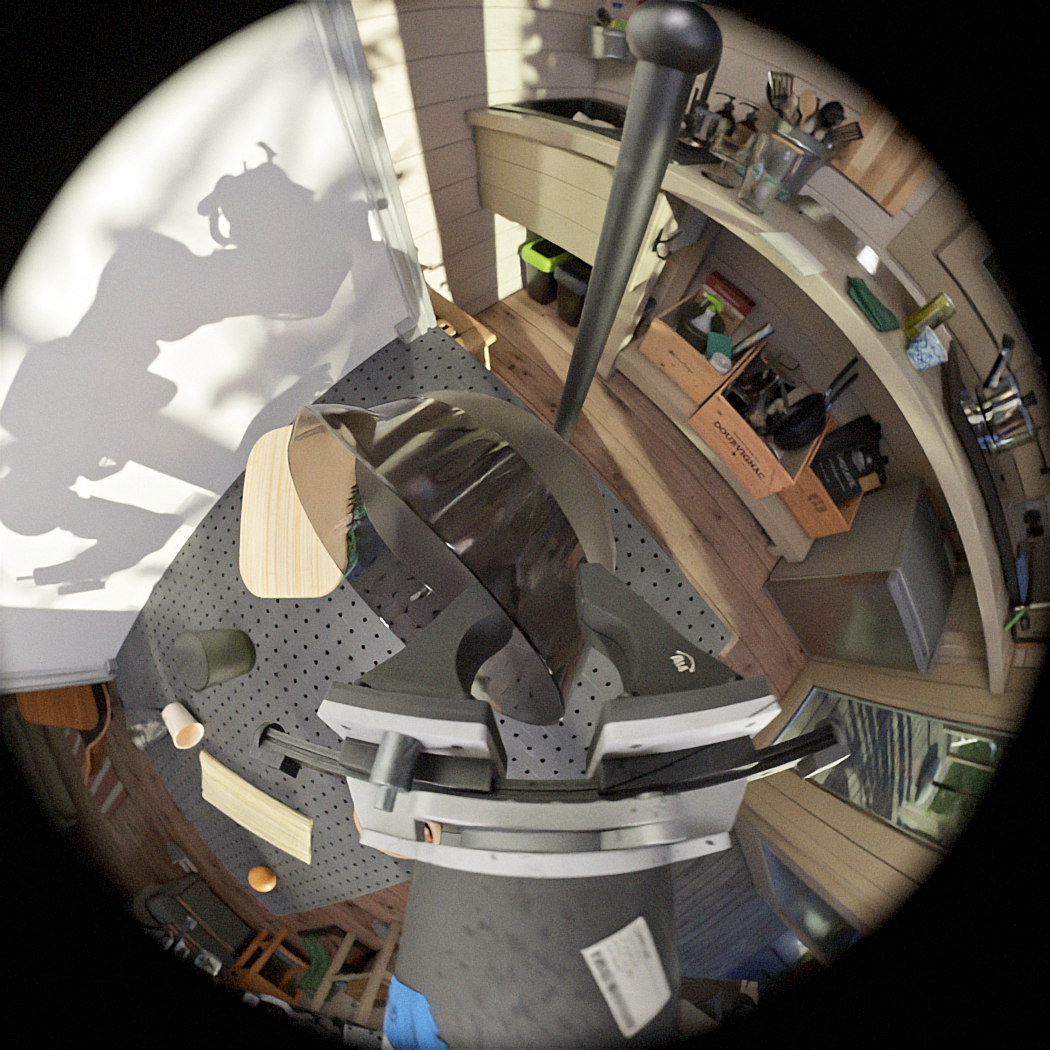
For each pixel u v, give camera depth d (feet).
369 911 2.442
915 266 0.828
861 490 2.441
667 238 1.904
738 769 0.167
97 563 0.772
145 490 0.879
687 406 3.355
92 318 0.329
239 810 0.933
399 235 0.924
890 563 1.652
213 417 0.993
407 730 0.193
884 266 1.059
